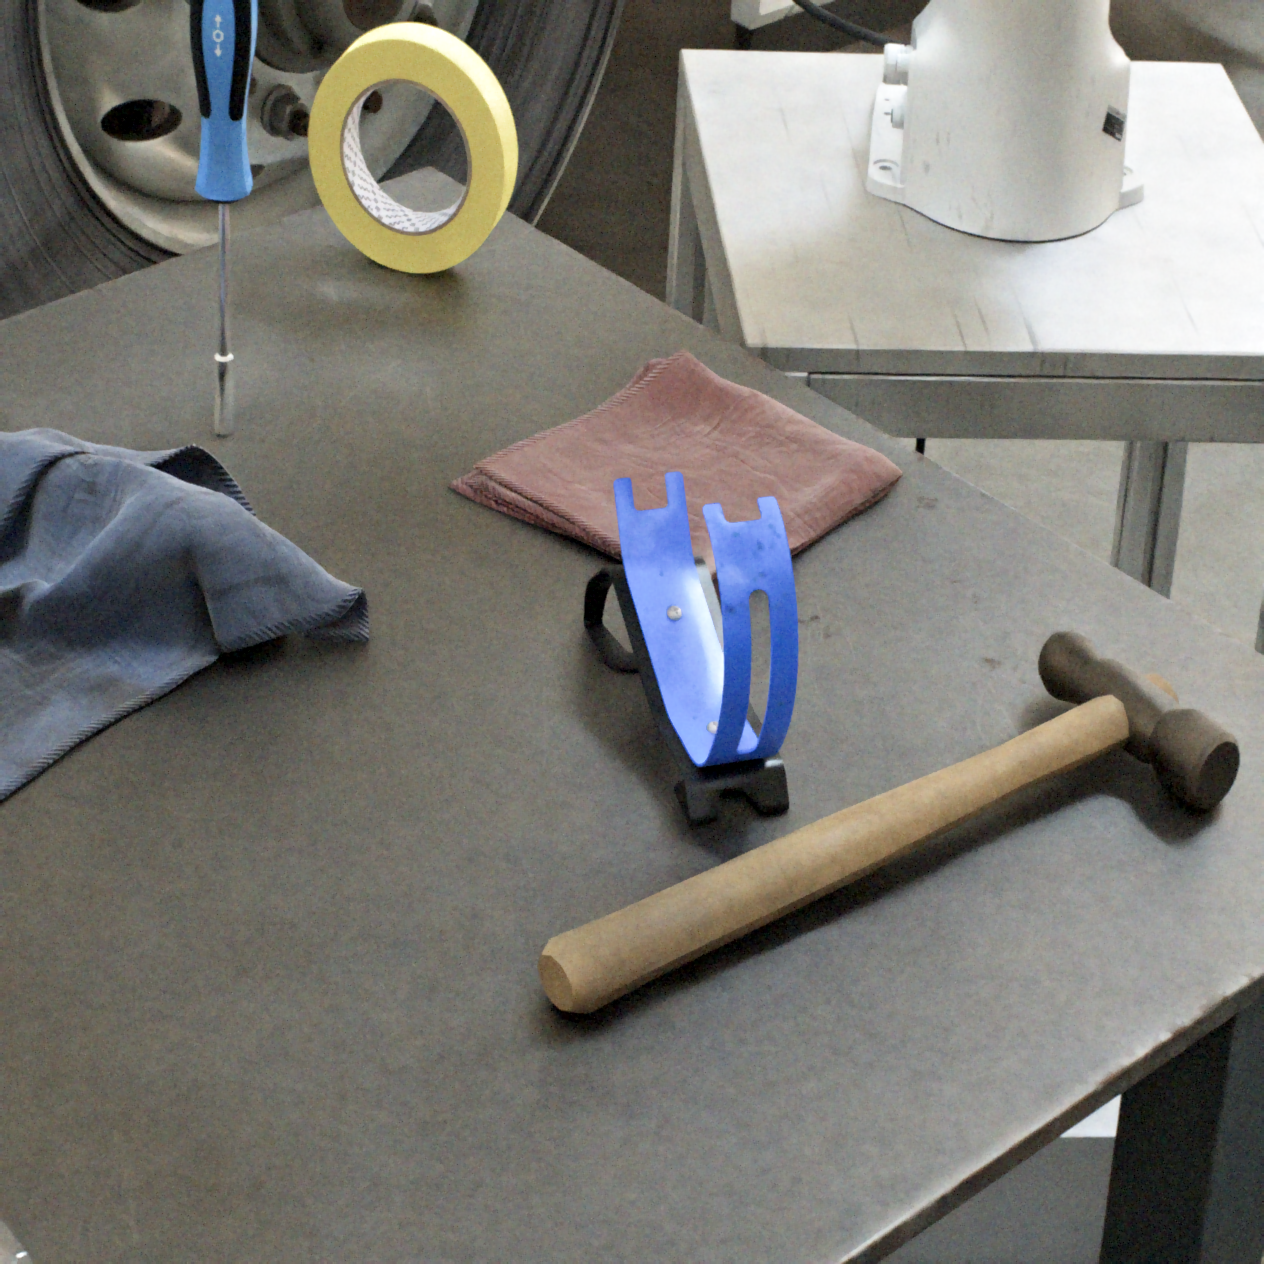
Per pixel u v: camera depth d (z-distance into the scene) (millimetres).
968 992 1481
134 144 3372
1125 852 1572
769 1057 1437
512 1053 1428
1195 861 1570
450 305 1967
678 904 1473
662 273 4108
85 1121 1376
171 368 1886
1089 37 2187
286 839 1539
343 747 1601
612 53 4630
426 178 2100
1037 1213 2470
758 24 3816
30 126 3241
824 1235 1349
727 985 1474
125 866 1515
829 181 2268
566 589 1726
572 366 1916
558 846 1548
